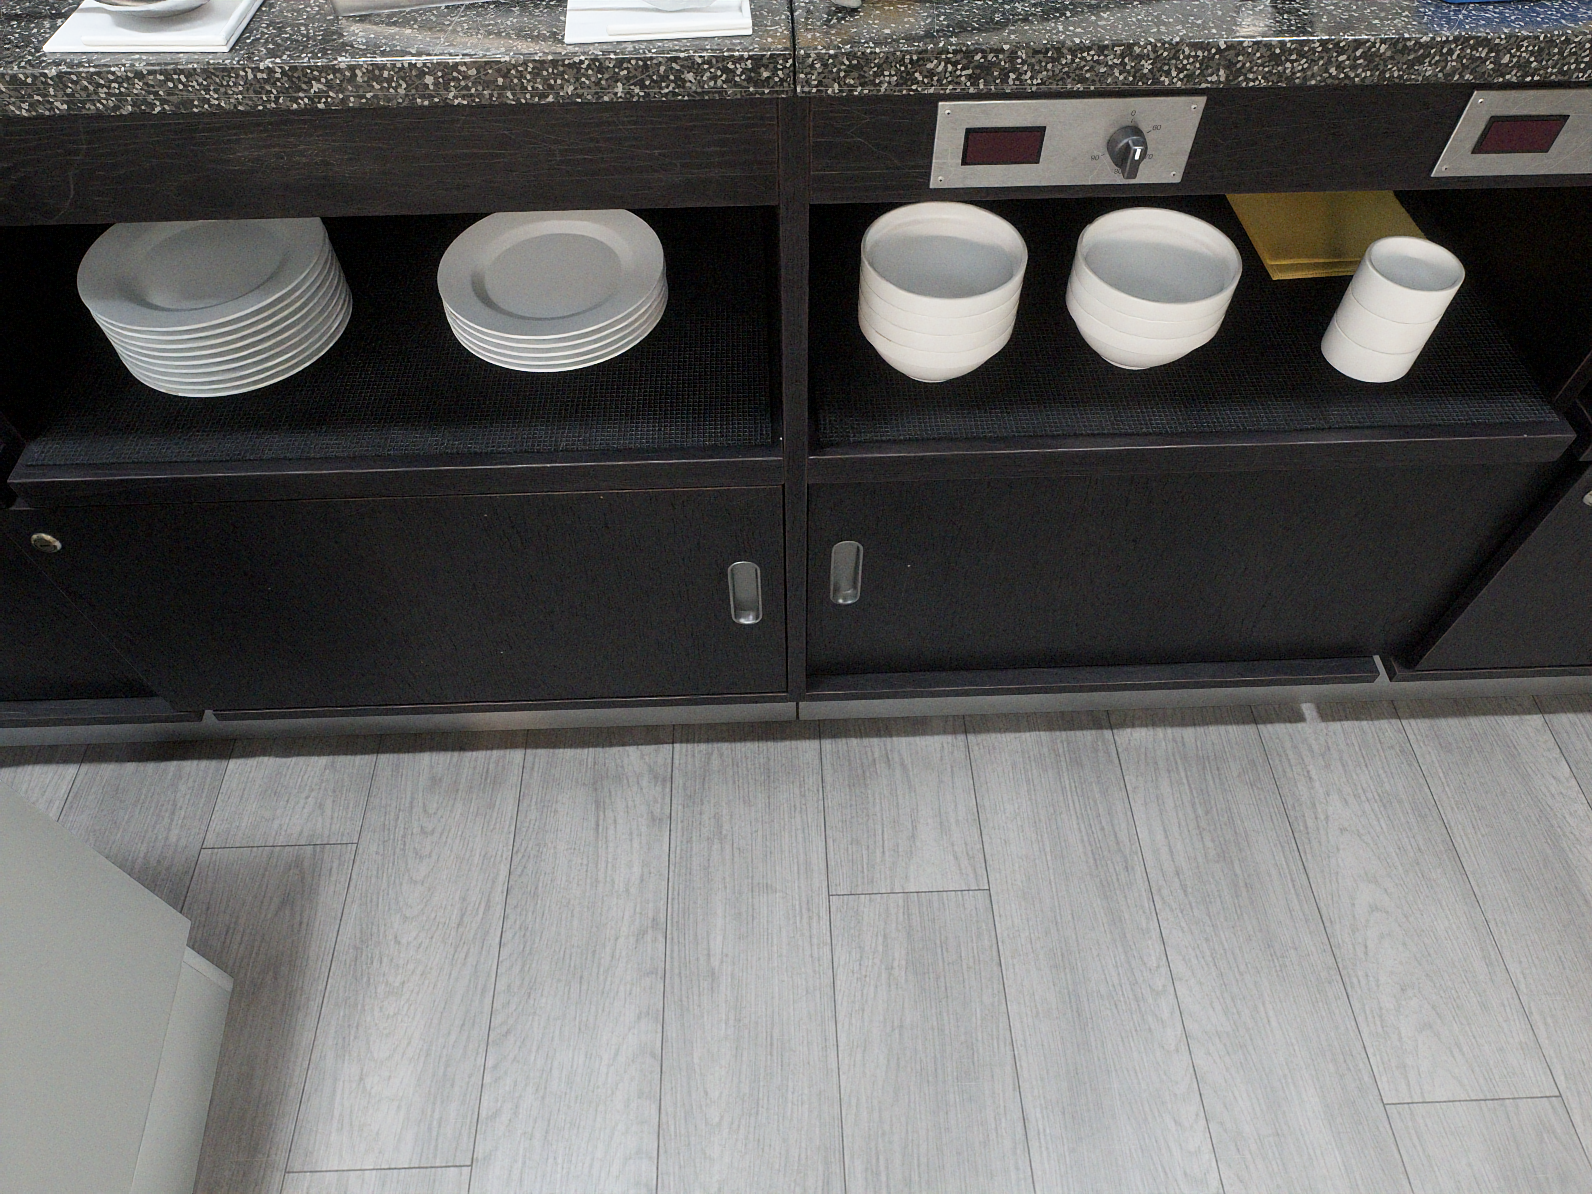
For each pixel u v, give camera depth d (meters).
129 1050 0.974
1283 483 0.994
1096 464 0.929
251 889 1.243
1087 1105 1.099
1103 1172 1.062
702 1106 1.101
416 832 1.285
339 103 0.624
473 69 0.611
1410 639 1.222
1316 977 1.176
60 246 0.978
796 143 0.676
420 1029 1.148
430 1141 1.083
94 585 1.020
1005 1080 1.114
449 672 1.166
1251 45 0.615
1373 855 1.261
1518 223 0.986
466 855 1.267
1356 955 1.190
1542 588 1.110
